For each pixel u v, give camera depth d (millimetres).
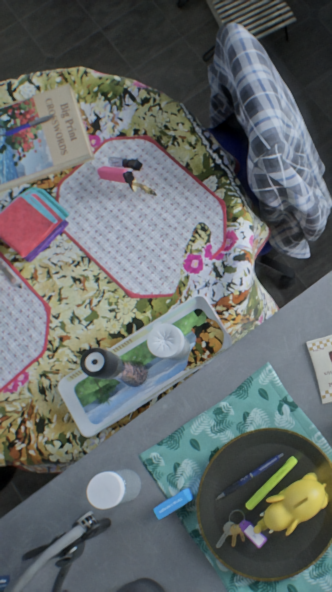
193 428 954
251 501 907
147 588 845
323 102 2108
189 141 1235
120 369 994
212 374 974
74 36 2198
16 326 1159
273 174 1130
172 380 1119
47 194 1219
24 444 1087
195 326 1147
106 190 1221
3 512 1811
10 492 1824
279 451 937
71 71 1273
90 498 850
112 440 953
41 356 1144
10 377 1136
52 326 1158
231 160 1298
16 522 928
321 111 2100
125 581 904
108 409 1114
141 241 1193
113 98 1260
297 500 826
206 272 1173
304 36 2173
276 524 821
